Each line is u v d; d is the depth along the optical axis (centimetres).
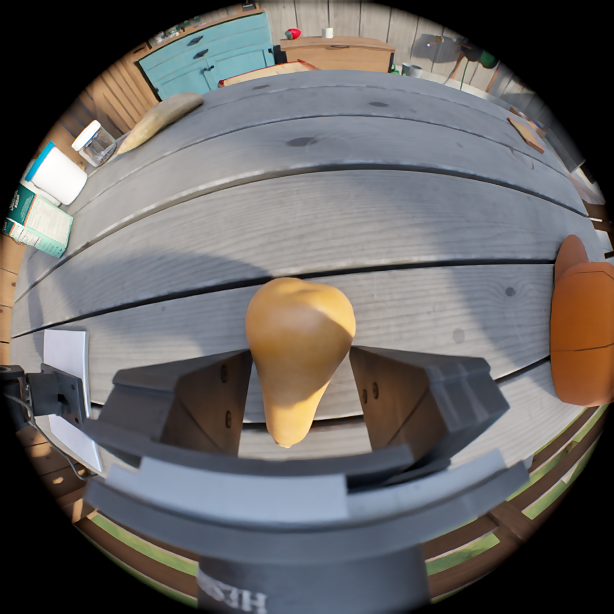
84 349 17.4
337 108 21.9
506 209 17.7
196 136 22.8
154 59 54.7
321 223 18.4
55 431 15.5
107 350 17.9
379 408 8.4
